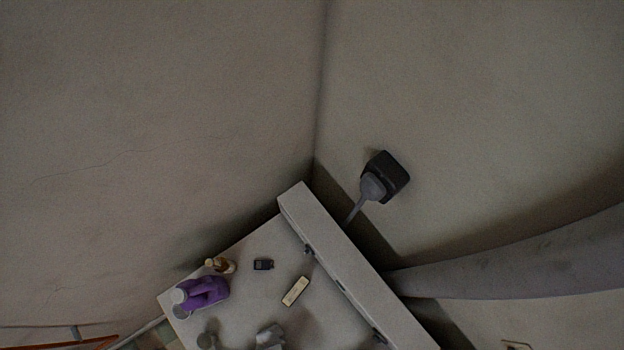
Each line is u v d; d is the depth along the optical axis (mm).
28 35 139
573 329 276
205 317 740
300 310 777
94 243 468
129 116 334
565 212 245
